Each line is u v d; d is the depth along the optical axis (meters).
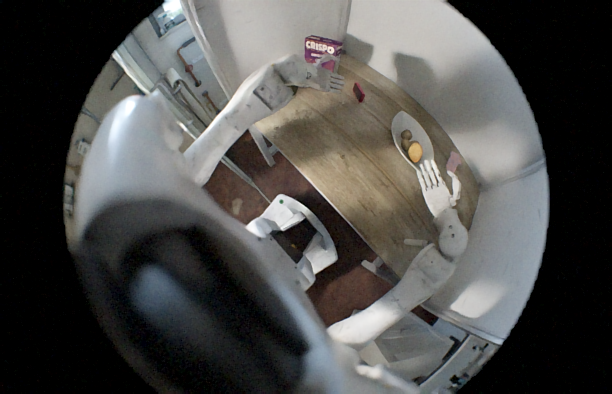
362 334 0.240
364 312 0.284
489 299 0.132
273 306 0.087
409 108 0.572
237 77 0.481
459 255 0.196
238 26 0.249
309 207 1.308
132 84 0.226
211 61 0.310
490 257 0.239
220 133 0.283
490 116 0.220
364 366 0.112
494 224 0.294
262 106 0.274
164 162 0.060
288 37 0.422
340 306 1.152
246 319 0.069
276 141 0.529
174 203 0.059
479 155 0.413
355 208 0.487
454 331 0.759
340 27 0.459
